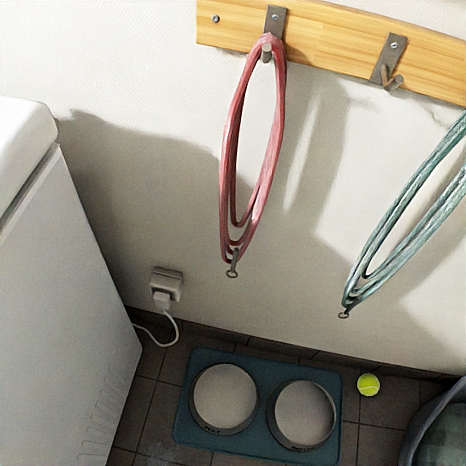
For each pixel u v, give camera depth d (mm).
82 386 578
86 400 608
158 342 1037
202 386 975
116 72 394
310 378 1022
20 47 384
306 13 290
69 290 467
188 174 514
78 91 426
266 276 710
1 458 351
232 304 854
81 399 583
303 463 888
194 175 513
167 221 623
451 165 403
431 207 421
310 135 415
